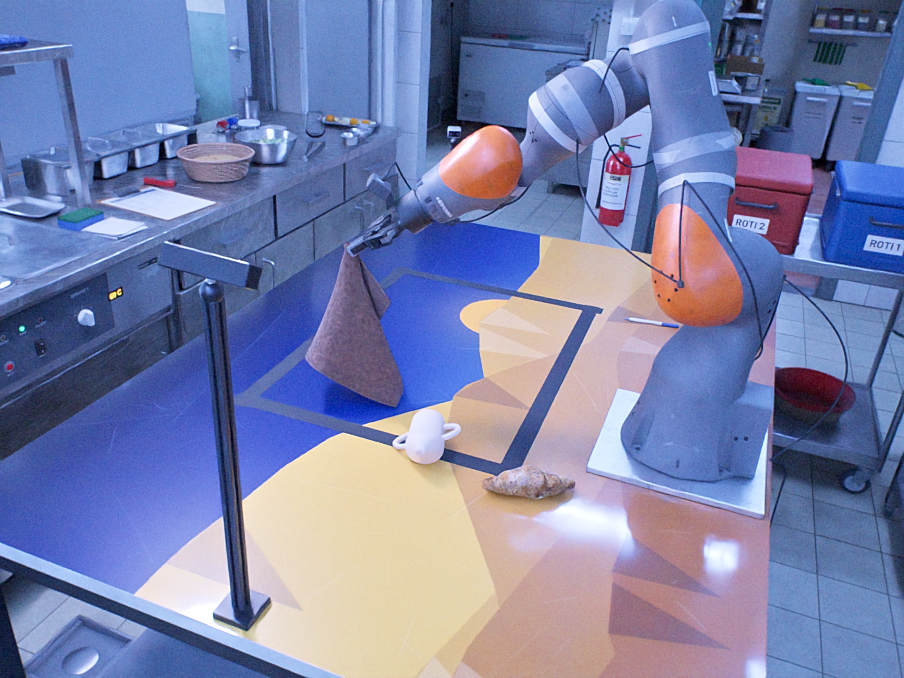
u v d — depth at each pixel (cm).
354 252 149.9
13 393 193.8
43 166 250.5
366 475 140.6
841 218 247.3
